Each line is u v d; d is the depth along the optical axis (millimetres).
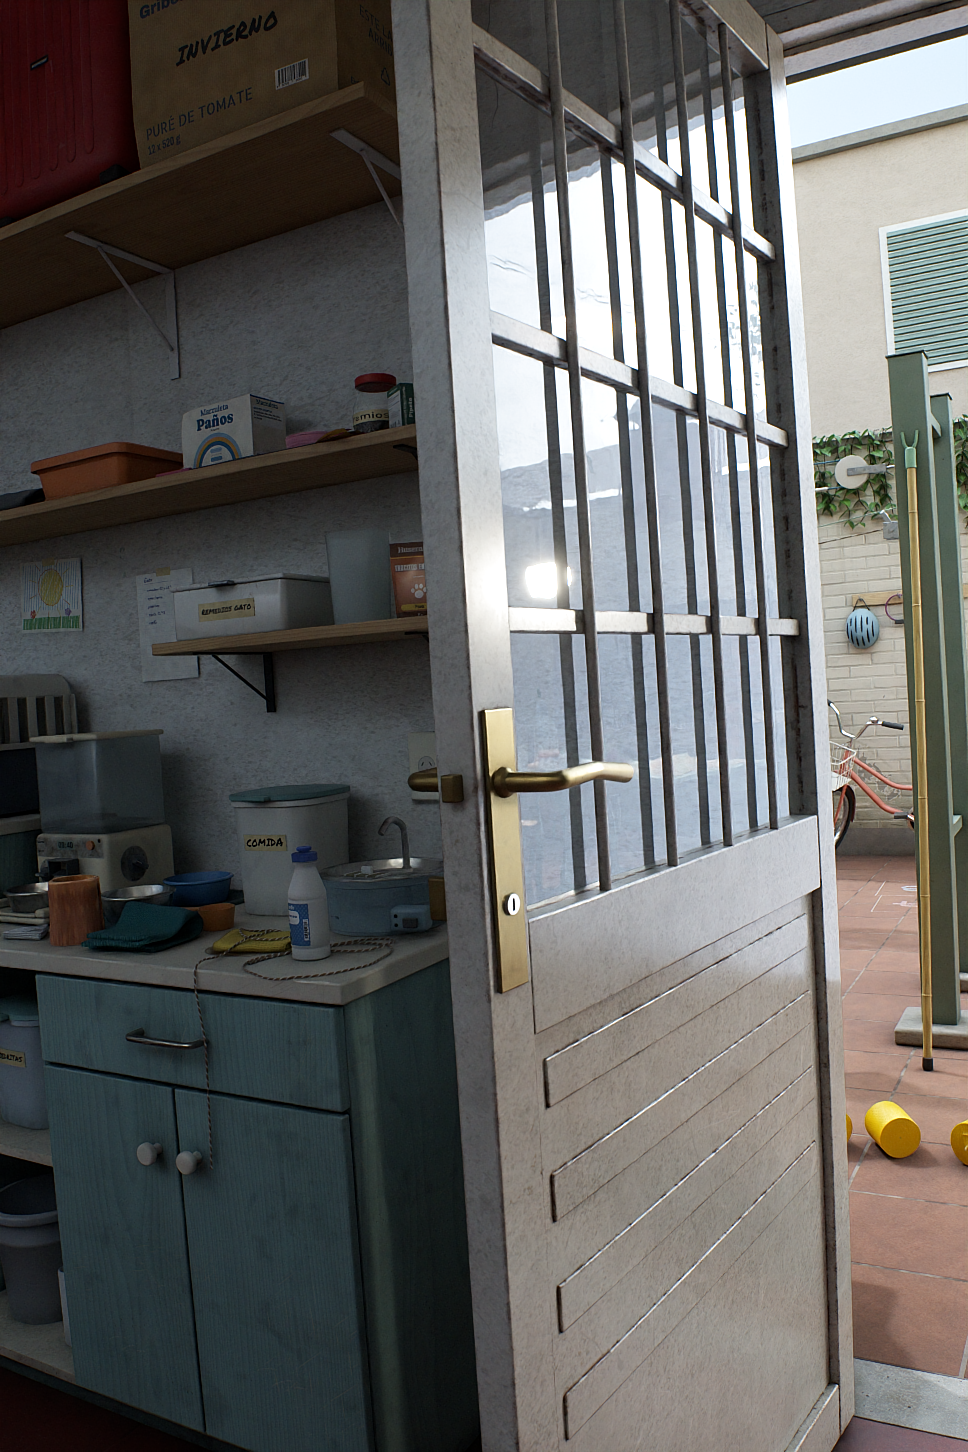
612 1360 1049
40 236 1909
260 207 1866
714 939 1233
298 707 2019
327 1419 1407
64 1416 1698
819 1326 1506
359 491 1930
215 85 1672
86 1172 1602
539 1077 969
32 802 2157
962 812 3718
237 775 2097
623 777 960
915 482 3143
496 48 967
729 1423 1265
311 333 1962
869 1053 3162
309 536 1987
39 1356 1734
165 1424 1648
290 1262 1421
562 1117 997
